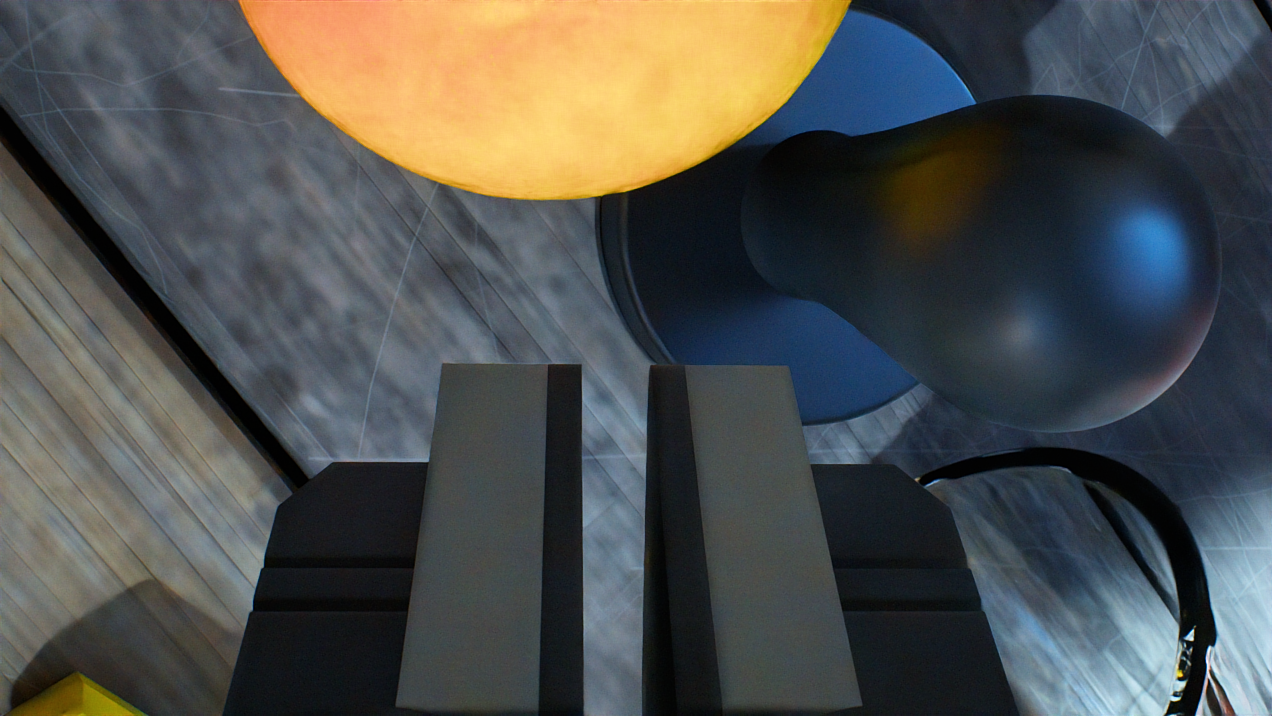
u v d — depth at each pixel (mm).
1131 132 277
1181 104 378
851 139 324
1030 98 284
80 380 319
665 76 272
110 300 320
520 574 100
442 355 338
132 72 318
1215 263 280
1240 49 381
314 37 275
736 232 341
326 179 329
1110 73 373
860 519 115
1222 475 388
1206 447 387
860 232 293
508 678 92
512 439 112
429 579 99
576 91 270
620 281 339
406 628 95
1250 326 387
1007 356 273
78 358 319
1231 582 391
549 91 269
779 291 345
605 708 353
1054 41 369
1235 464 389
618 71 269
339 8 270
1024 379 274
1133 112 375
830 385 349
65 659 322
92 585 323
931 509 116
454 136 276
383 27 268
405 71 270
